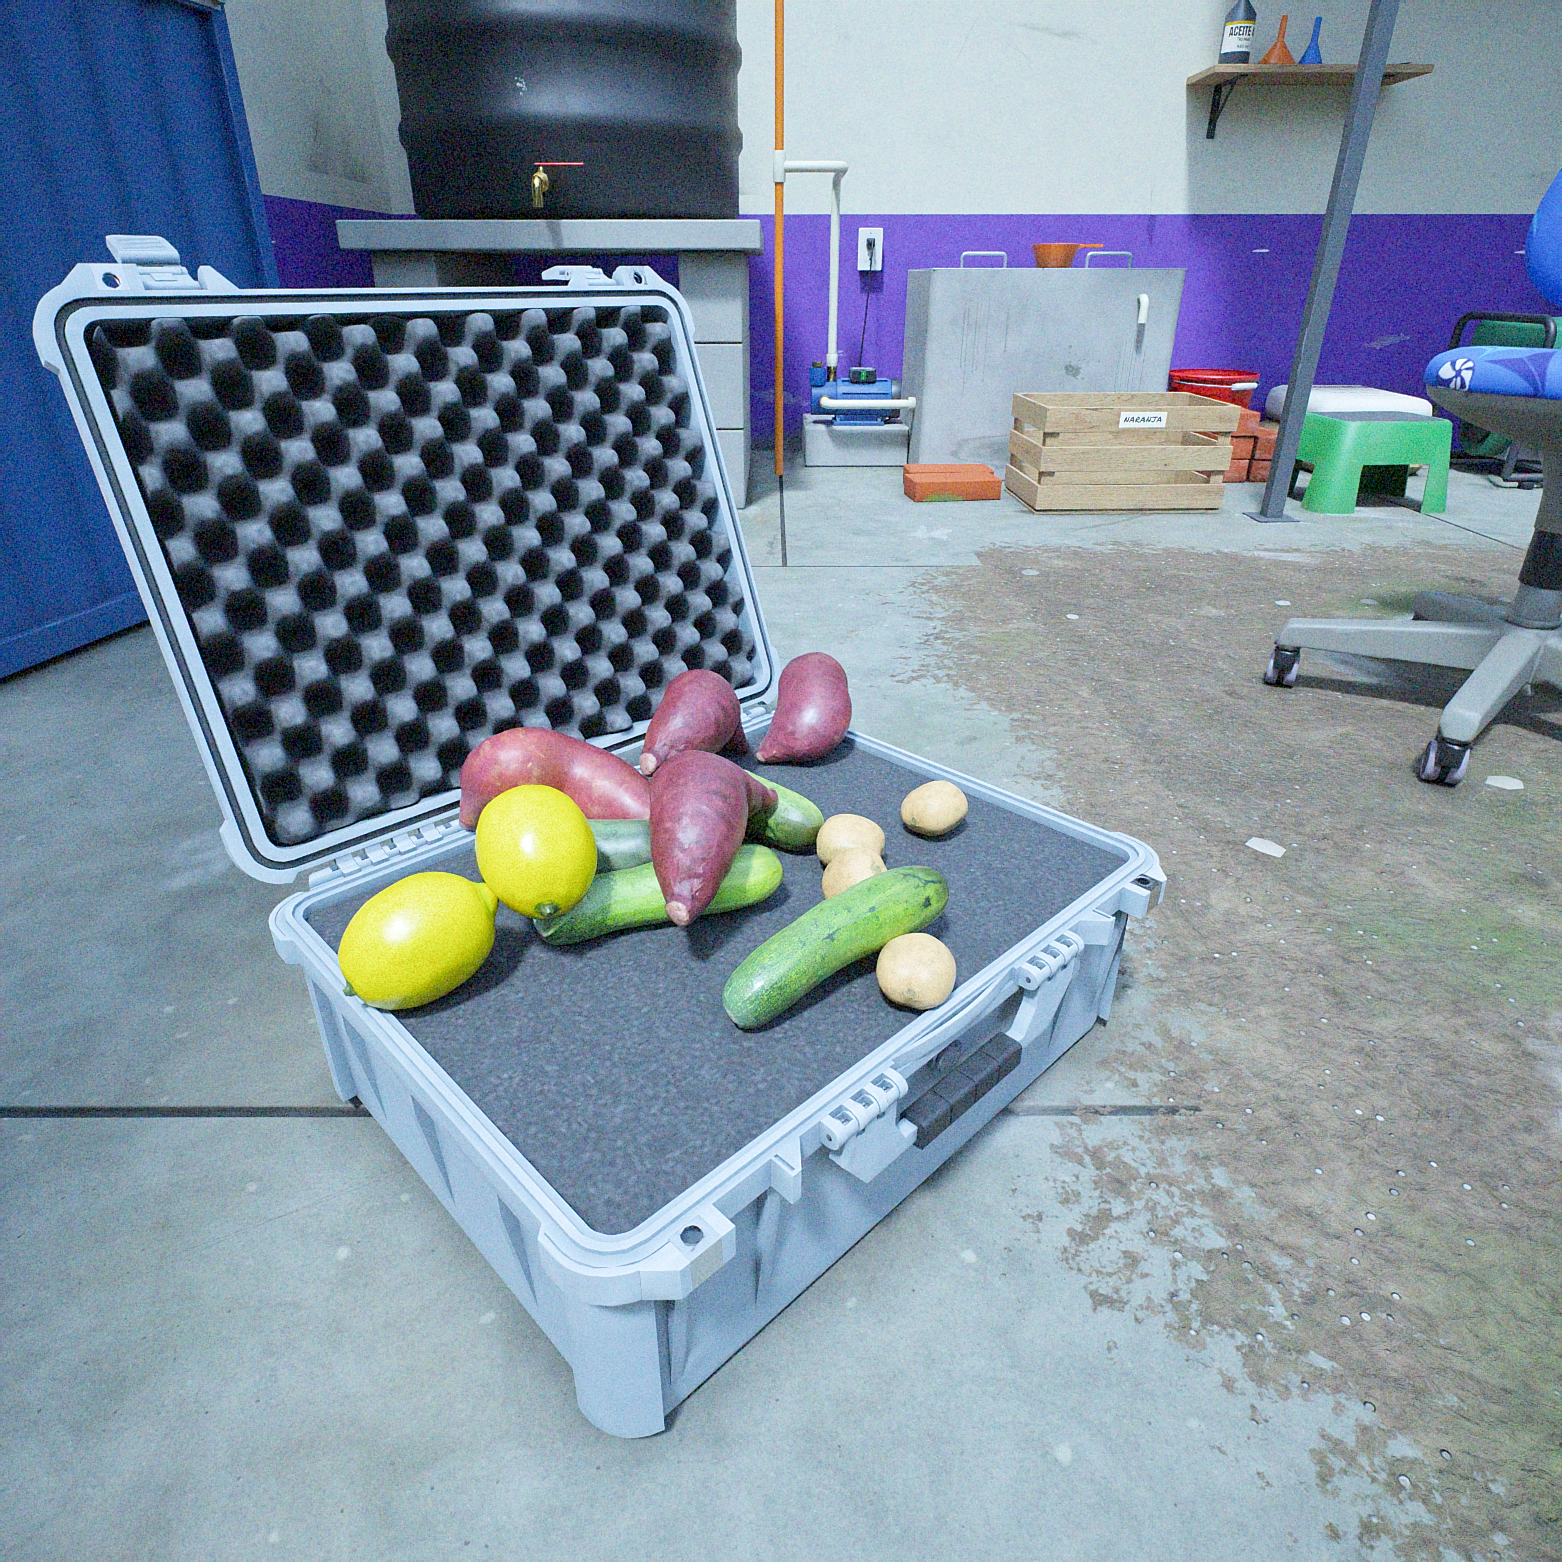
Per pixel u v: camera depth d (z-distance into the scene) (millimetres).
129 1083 753
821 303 3260
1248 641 1656
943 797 760
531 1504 495
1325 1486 502
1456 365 1146
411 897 572
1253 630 1707
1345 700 1427
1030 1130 711
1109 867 741
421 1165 650
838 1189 576
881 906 603
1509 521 2455
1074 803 1147
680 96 2258
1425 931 926
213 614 669
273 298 702
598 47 2133
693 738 772
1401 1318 581
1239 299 3257
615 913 646
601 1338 476
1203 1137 704
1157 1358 562
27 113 1441
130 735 1320
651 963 637
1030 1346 568
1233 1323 579
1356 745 1291
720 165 2421
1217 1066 767
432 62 2192
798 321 3284
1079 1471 509
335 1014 682
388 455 761
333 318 729
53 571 1550
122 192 1608
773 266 3210
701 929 671
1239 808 1139
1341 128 3046
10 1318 584
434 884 582
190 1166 683
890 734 1322
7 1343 570
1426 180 3108
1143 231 3170
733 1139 508
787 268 3213
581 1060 560
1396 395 2993
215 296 678
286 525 723
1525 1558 473
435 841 759
